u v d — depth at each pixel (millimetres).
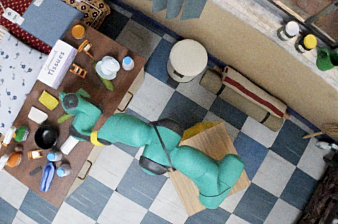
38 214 2222
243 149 2387
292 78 1781
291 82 1848
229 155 1255
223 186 1213
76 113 1343
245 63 2032
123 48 1578
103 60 1475
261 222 2385
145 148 1100
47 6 1856
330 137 2355
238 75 2220
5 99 1712
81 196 2261
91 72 1559
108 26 2319
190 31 2059
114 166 2293
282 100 2279
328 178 2181
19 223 2202
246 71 2168
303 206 2424
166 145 1081
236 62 2117
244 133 2392
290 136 2428
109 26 2320
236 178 1233
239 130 2388
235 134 2385
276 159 2411
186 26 2012
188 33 2119
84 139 1240
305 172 2433
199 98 2367
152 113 2331
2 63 1712
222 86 2241
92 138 1187
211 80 2242
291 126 2431
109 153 2292
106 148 2291
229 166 1226
